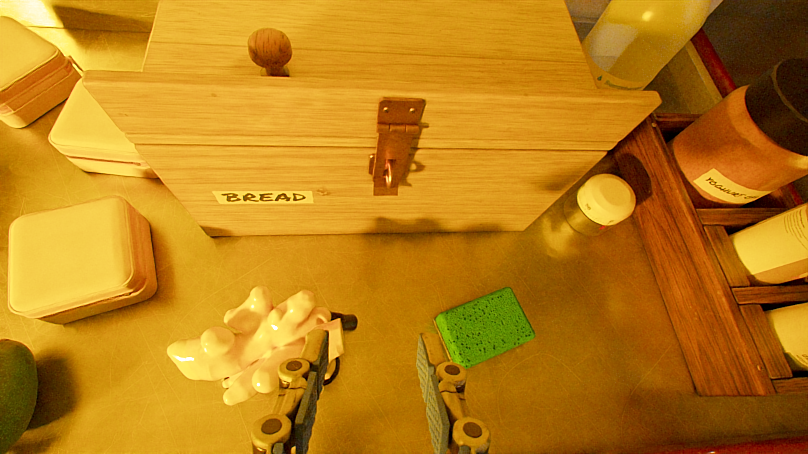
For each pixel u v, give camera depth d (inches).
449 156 12.38
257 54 10.47
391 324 16.24
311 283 16.56
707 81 23.86
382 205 15.24
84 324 14.83
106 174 17.53
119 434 13.50
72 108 16.18
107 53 20.41
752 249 15.83
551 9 14.86
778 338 14.99
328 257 17.14
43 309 13.11
